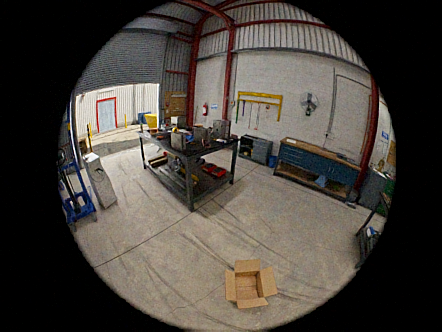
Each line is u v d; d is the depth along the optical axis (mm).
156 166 2528
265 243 1435
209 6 1734
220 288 893
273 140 3491
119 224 1325
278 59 2605
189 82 4533
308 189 2592
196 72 4348
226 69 3432
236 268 966
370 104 1484
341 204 2058
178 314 536
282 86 2850
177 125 2736
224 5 2365
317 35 1615
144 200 1891
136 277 772
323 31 1409
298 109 2815
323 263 1017
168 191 2207
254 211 1971
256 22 2307
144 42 2398
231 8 2395
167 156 3024
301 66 2338
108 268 680
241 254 1291
